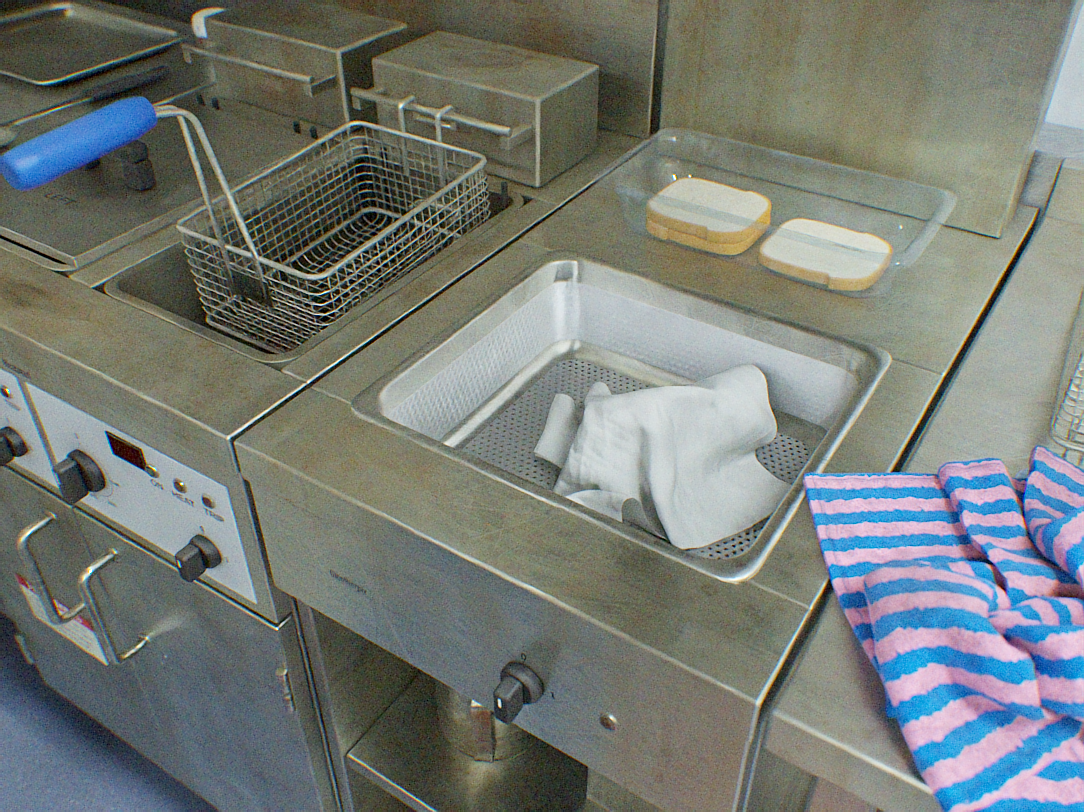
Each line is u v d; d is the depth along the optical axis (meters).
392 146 1.214
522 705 0.710
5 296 0.934
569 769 1.035
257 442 0.764
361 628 0.819
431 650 0.772
